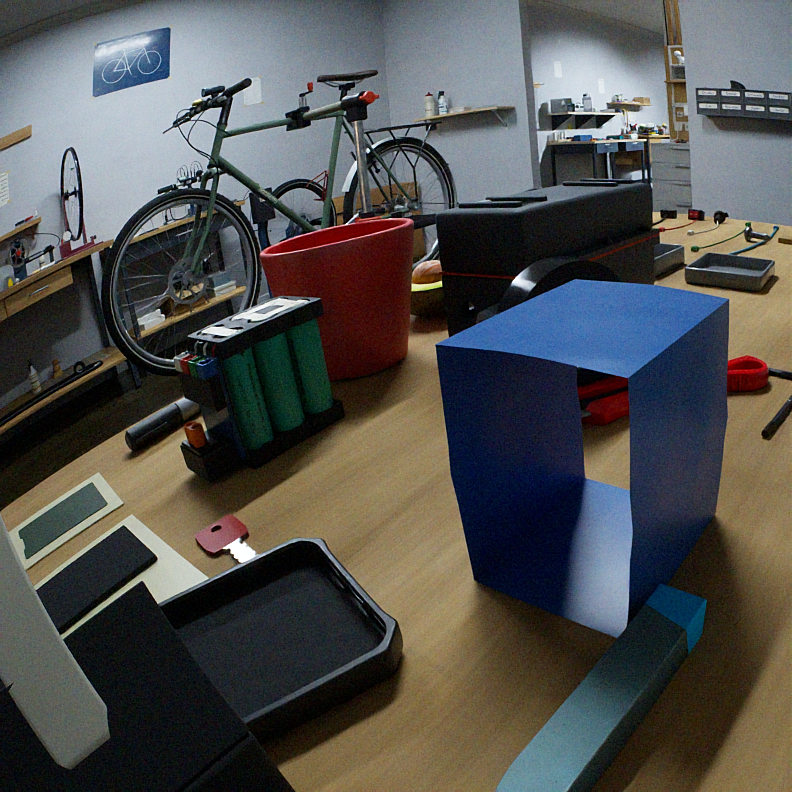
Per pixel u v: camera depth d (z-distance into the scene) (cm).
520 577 22.1
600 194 41.0
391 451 31.0
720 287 54.1
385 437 32.4
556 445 24.9
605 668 16.2
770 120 288.4
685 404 18.2
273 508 27.1
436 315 51.2
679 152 449.4
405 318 40.8
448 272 39.3
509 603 21.0
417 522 25.5
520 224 34.6
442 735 16.2
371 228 42.6
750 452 28.5
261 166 351.2
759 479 26.5
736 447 29.0
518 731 16.3
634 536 16.9
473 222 36.1
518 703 17.2
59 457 210.9
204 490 28.9
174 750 8.8
